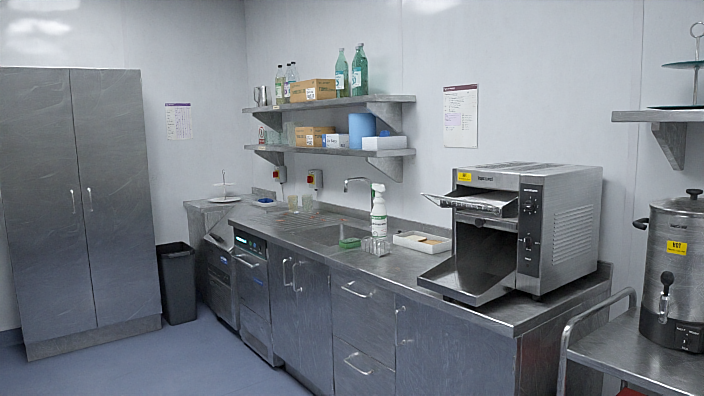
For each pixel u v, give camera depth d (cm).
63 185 292.6
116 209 313.7
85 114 295.8
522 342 138.0
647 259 134.8
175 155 377.4
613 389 175.5
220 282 334.4
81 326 307.5
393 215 270.7
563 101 180.3
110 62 340.4
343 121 299.8
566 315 152.9
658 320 124.2
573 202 155.0
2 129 269.1
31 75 275.0
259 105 348.7
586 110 173.3
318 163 329.5
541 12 183.0
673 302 124.9
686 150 147.5
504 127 203.7
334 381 224.2
